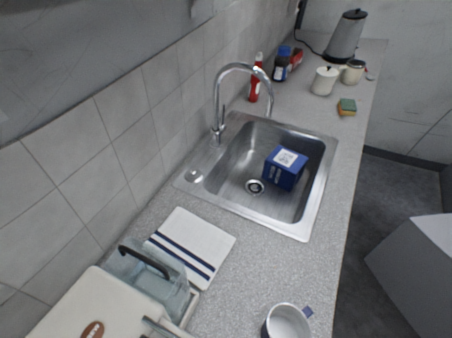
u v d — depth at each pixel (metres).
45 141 0.456
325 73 1.234
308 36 1.808
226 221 0.800
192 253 0.714
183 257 0.707
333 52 1.507
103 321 0.398
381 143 2.212
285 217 1.011
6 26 0.382
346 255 1.686
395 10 1.662
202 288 0.654
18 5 0.387
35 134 0.437
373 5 1.679
